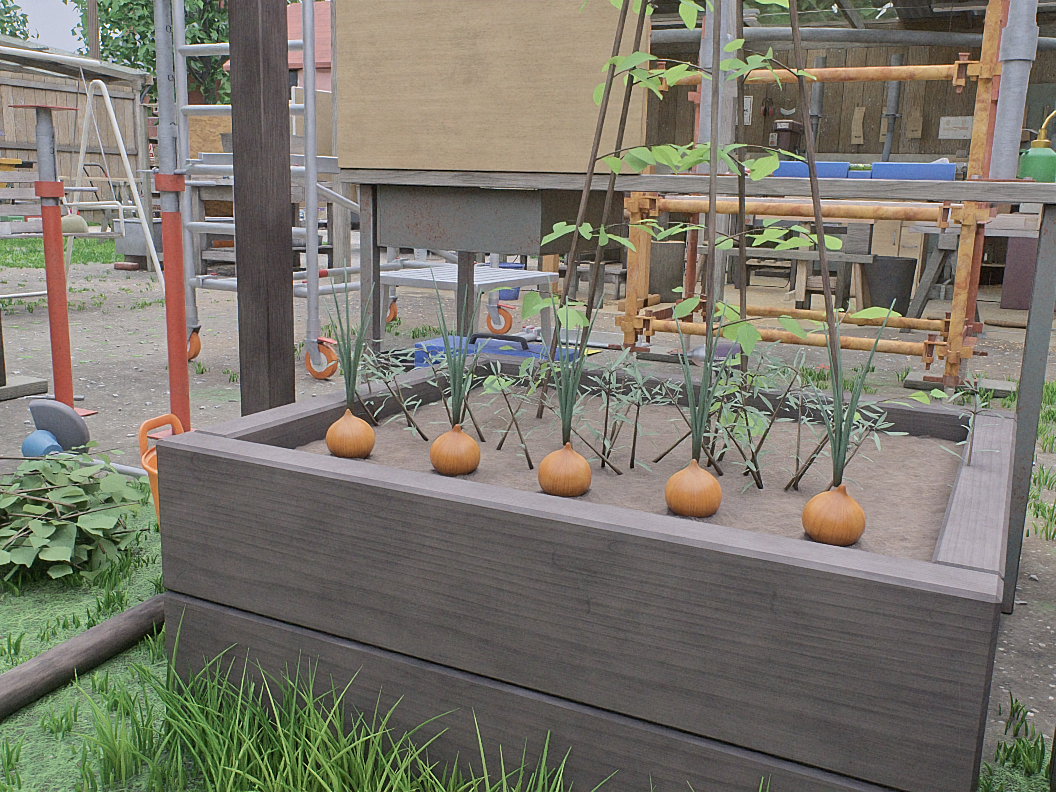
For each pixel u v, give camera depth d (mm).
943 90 9741
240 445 1394
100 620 1874
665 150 1752
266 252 2873
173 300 3115
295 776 1270
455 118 2355
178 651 1462
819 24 10329
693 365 4829
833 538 1173
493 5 2262
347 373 1489
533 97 2256
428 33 2348
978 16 9668
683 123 10951
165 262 3096
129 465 2891
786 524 1281
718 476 1501
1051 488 2907
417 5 2349
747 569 1042
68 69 17151
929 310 7485
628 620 1116
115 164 17176
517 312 6670
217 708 1406
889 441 1734
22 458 2301
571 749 1180
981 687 956
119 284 7673
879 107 10027
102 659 1698
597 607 1131
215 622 1417
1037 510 2702
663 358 4895
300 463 1313
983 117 3451
